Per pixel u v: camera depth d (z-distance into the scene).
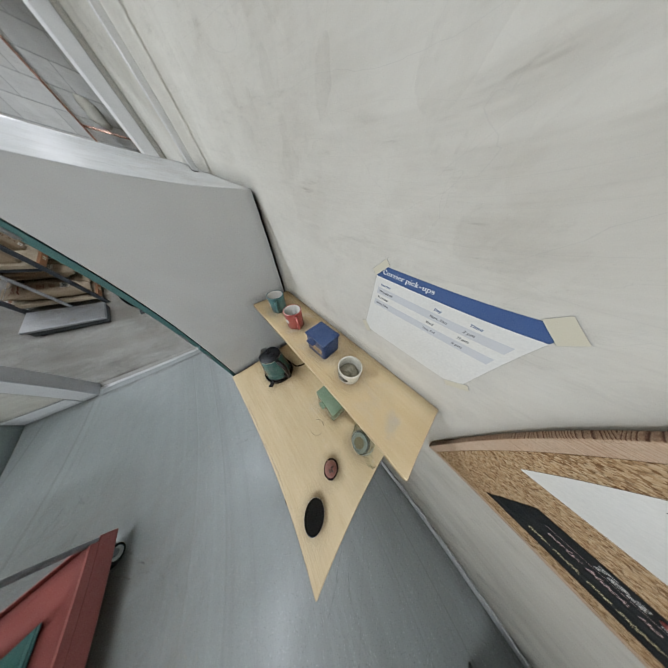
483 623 1.052
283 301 0.730
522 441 0.320
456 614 1.052
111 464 1.434
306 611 1.025
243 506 1.230
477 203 0.211
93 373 1.964
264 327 0.960
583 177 0.171
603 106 0.159
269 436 0.770
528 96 0.173
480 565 0.839
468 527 0.731
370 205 0.305
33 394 1.579
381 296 0.398
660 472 0.236
